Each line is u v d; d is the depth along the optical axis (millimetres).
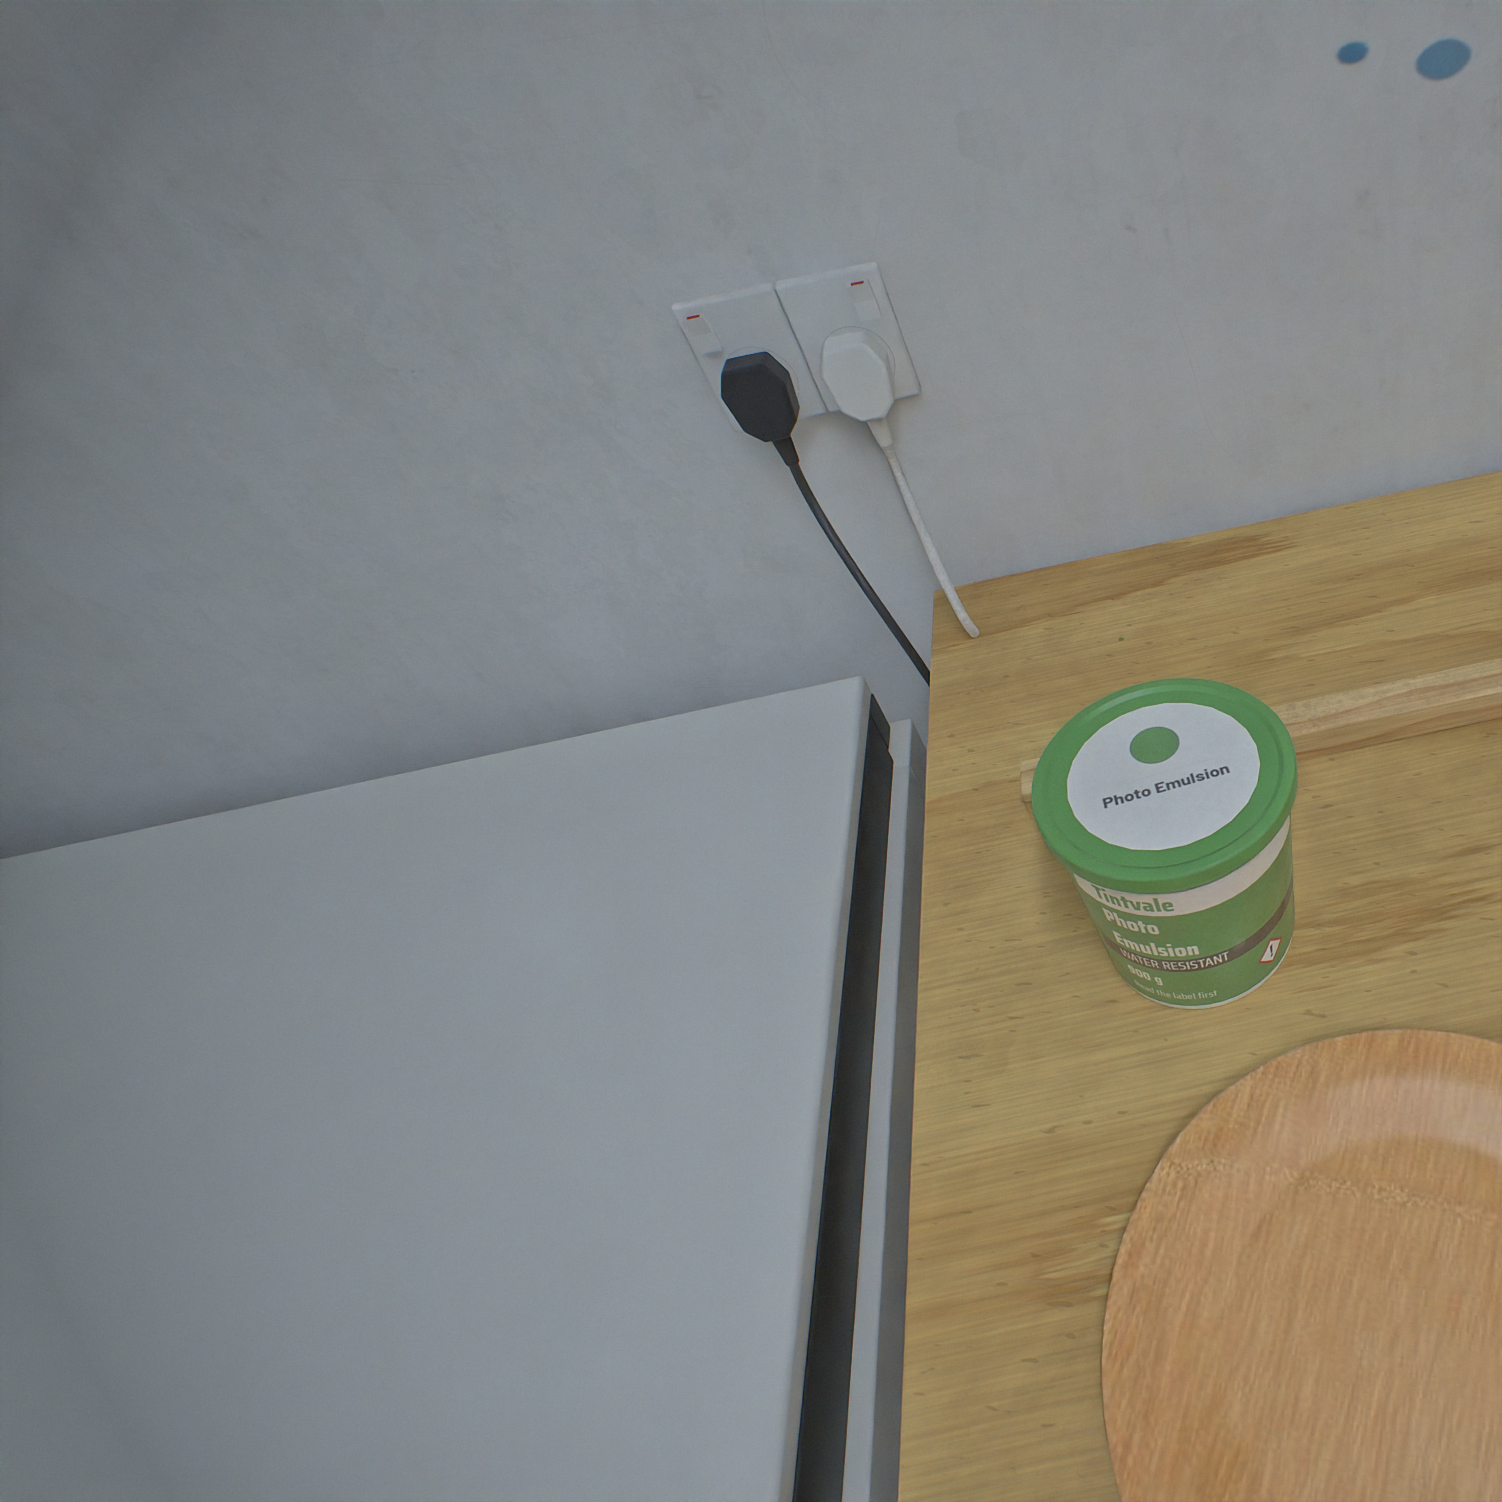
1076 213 570
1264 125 554
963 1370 376
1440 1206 391
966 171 546
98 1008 596
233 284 527
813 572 702
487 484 622
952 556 711
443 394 581
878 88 514
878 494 669
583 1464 402
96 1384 448
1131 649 638
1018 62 516
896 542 696
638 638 716
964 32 503
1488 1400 347
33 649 647
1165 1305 372
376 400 578
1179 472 695
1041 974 486
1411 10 528
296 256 523
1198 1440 345
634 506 647
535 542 653
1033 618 672
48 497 585
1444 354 666
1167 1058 449
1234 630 638
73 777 719
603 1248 459
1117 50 519
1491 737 550
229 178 496
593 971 566
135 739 706
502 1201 481
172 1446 427
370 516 623
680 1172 479
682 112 507
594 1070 523
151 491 592
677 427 616
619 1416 412
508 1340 438
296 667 687
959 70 514
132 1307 470
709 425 619
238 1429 428
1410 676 589
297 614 661
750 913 579
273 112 481
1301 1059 428
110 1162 524
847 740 667
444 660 702
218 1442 425
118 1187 513
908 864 688
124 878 669
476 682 719
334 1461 415
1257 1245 390
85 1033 584
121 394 554
